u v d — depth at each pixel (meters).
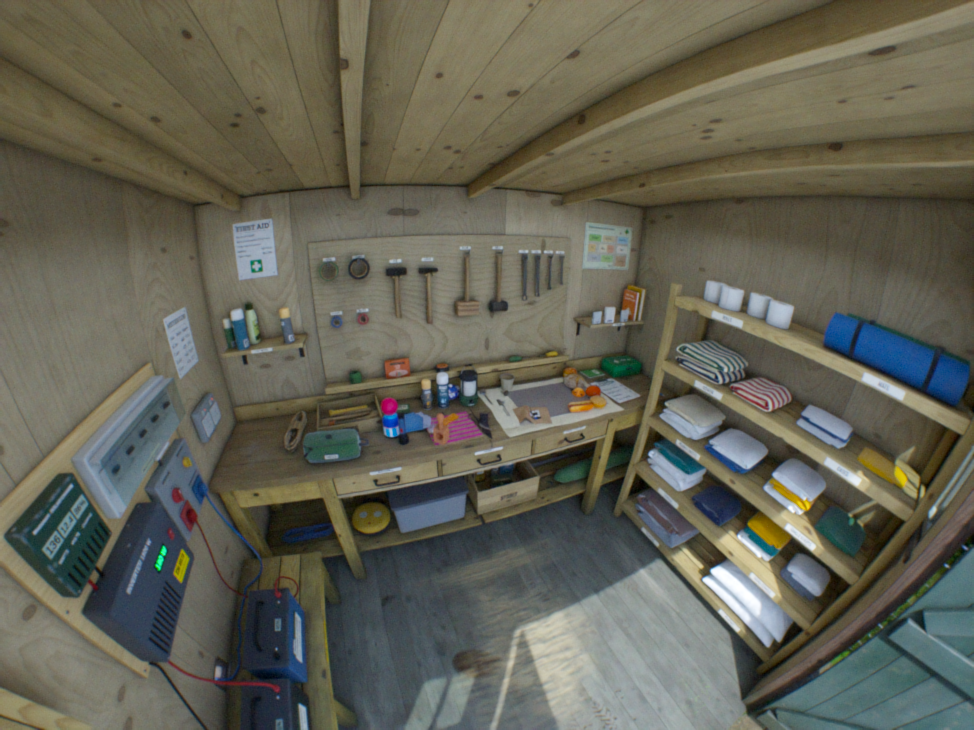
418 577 1.739
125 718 0.267
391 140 0.921
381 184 1.480
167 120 0.442
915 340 0.638
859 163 0.471
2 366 0.254
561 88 0.616
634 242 2.158
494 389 2.085
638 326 2.335
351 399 1.779
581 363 2.351
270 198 1.298
